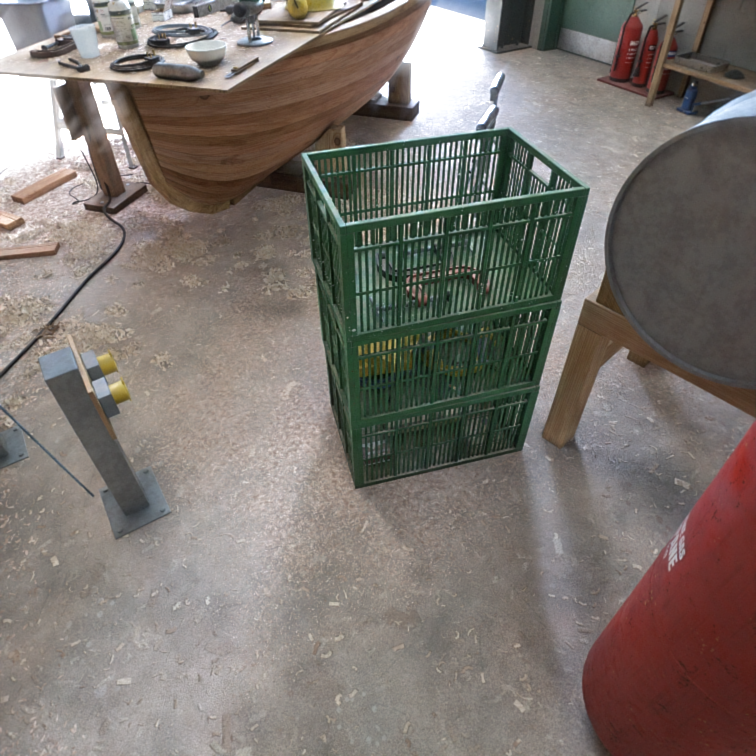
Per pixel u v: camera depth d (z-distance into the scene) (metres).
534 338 1.665
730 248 1.120
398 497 1.809
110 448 1.563
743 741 0.878
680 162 1.111
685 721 0.940
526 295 1.462
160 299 2.594
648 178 1.175
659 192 1.173
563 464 1.895
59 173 3.512
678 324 1.291
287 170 3.308
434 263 1.577
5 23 2.989
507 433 1.989
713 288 1.187
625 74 4.718
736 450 0.789
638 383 2.166
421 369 1.764
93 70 2.071
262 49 2.220
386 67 3.214
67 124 2.904
